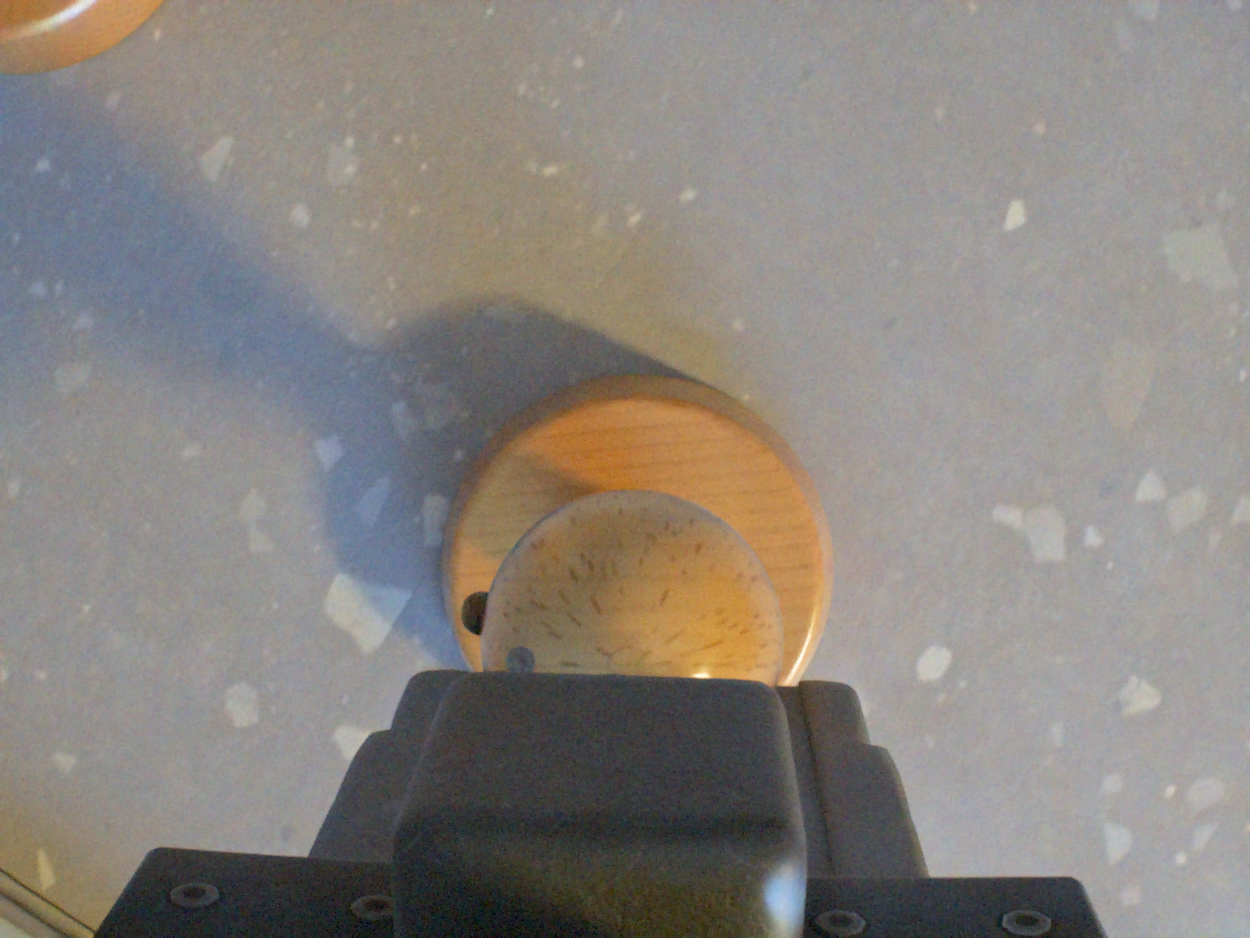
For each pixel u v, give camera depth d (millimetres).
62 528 256
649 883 99
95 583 256
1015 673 255
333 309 254
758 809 102
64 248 254
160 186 253
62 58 248
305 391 254
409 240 253
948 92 251
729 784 105
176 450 255
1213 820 256
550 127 252
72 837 258
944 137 252
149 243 254
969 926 122
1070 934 121
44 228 254
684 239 253
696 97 252
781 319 253
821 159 252
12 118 253
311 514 255
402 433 254
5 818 258
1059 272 253
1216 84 251
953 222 252
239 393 254
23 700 257
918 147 252
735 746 111
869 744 178
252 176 253
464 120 252
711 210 253
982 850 257
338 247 253
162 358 254
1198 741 256
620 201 253
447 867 99
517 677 123
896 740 256
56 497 255
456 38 252
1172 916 257
